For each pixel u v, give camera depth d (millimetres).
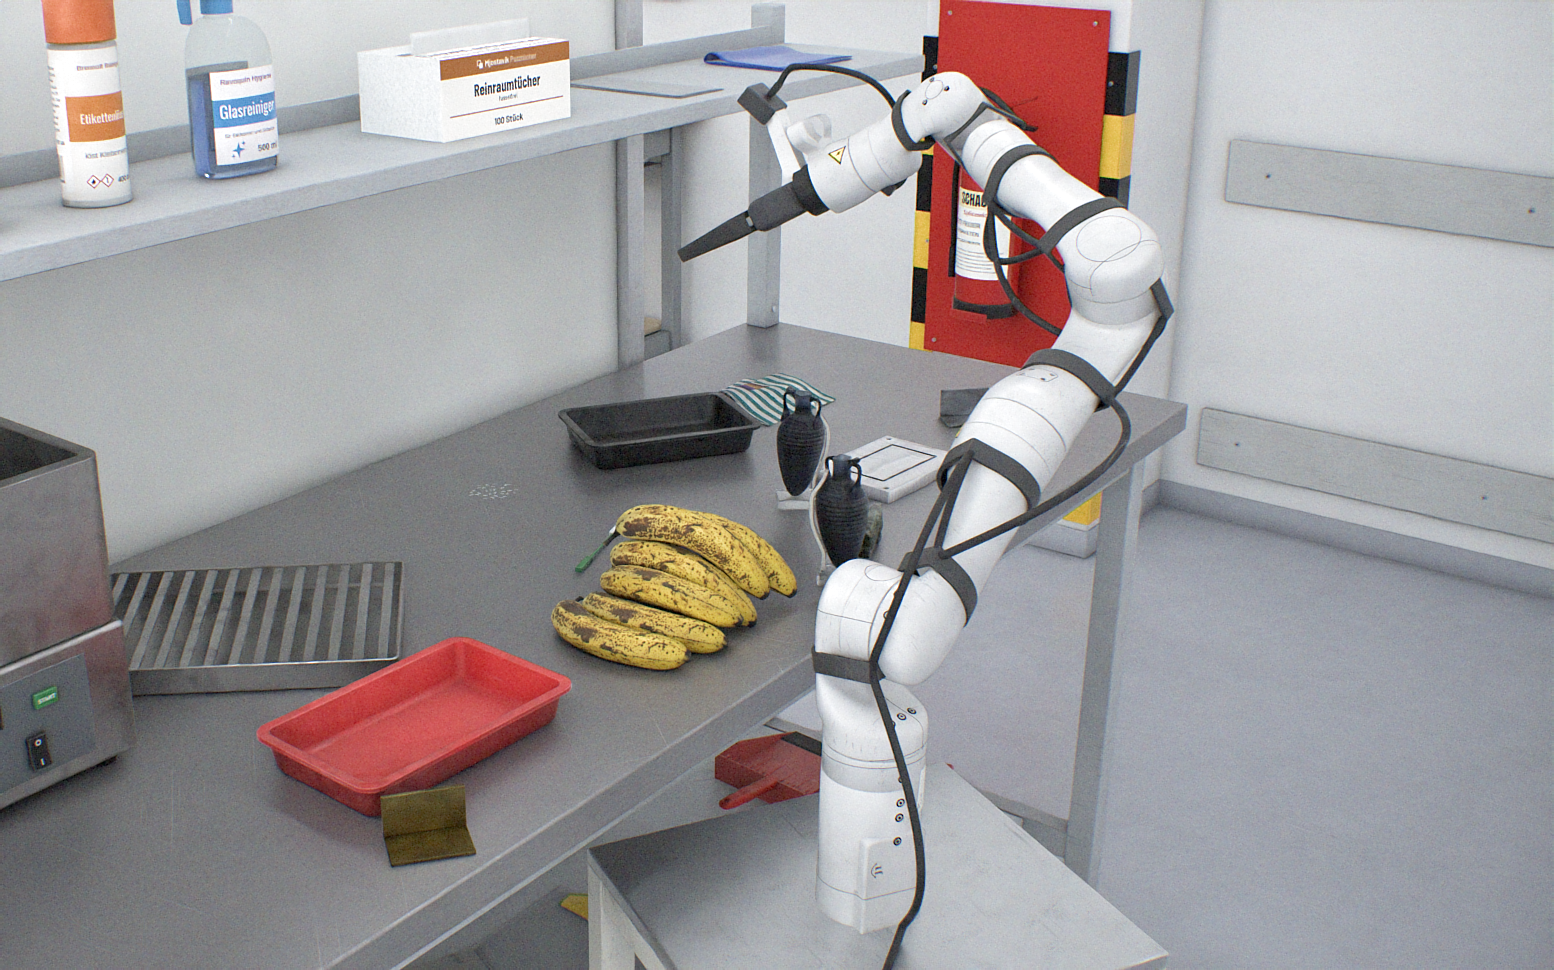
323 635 1788
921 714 1497
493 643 1771
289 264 2131
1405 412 4003
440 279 2344
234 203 1622
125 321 1958
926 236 4190
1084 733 2621
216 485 2115
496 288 2436
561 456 2287
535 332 2522
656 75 2376
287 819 1460
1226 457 4305
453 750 1491
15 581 1414
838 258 4912
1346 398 4086
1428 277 3885
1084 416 1547
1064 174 1681
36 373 1881
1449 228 3807
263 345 2126
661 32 5087
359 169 1760
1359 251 3972
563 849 1473
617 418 2360
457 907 1375
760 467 2239
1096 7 3760
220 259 2046
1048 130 3896
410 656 1658
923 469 2179
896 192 4731
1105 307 1593
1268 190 4052
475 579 1921
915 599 1426
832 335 2801
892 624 1413
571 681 1691
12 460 1532
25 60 1788
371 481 2209
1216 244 4192
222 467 2116
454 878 1376
